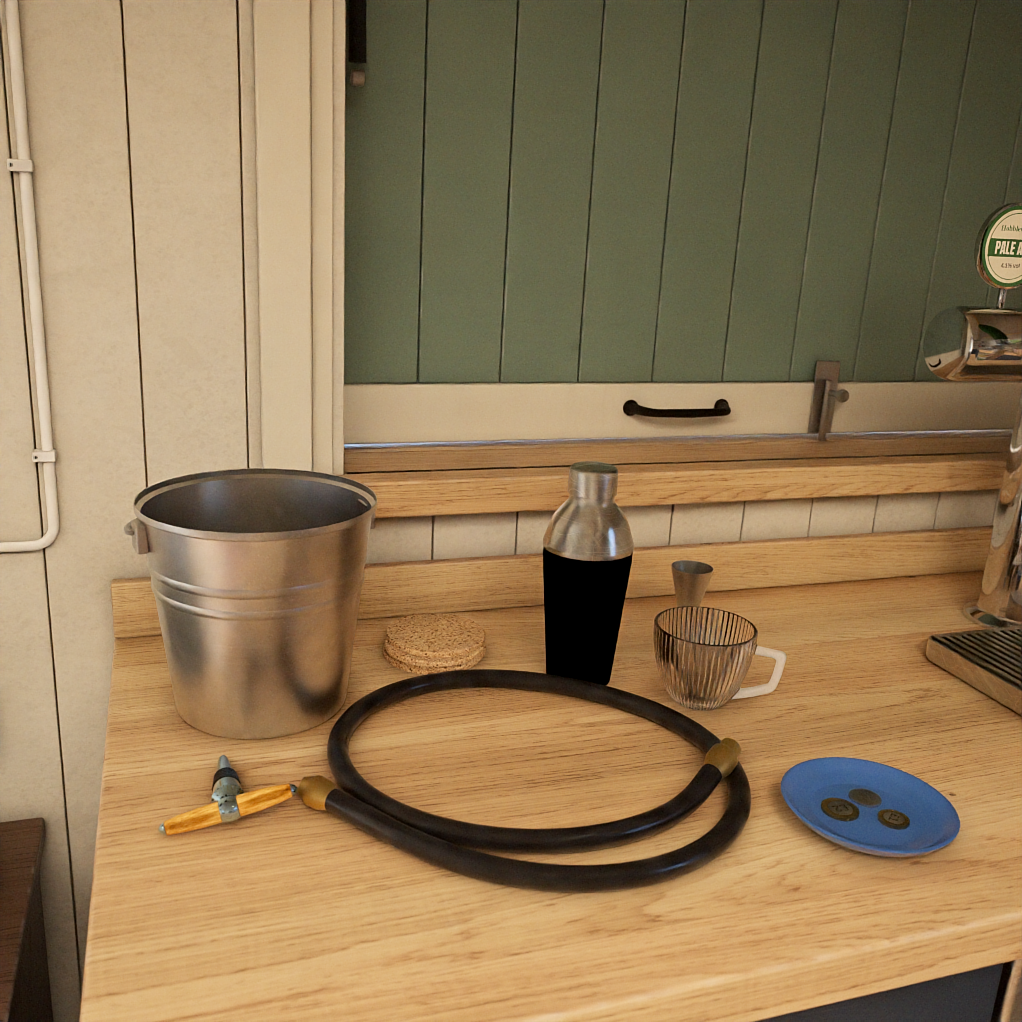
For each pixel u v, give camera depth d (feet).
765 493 3.913
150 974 1.907
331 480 3.081
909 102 4.205
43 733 3.397
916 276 4.461
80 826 3.532
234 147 3.070
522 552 3.778
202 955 1.962
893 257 4.396
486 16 3.575
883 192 4.288
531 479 3.579
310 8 3.017
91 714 3.430
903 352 4.555
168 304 3.138
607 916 2.132
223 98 3.022
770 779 2.695
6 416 3.082
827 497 4.155
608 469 2.995
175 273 3.119
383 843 2.337
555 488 3.618
